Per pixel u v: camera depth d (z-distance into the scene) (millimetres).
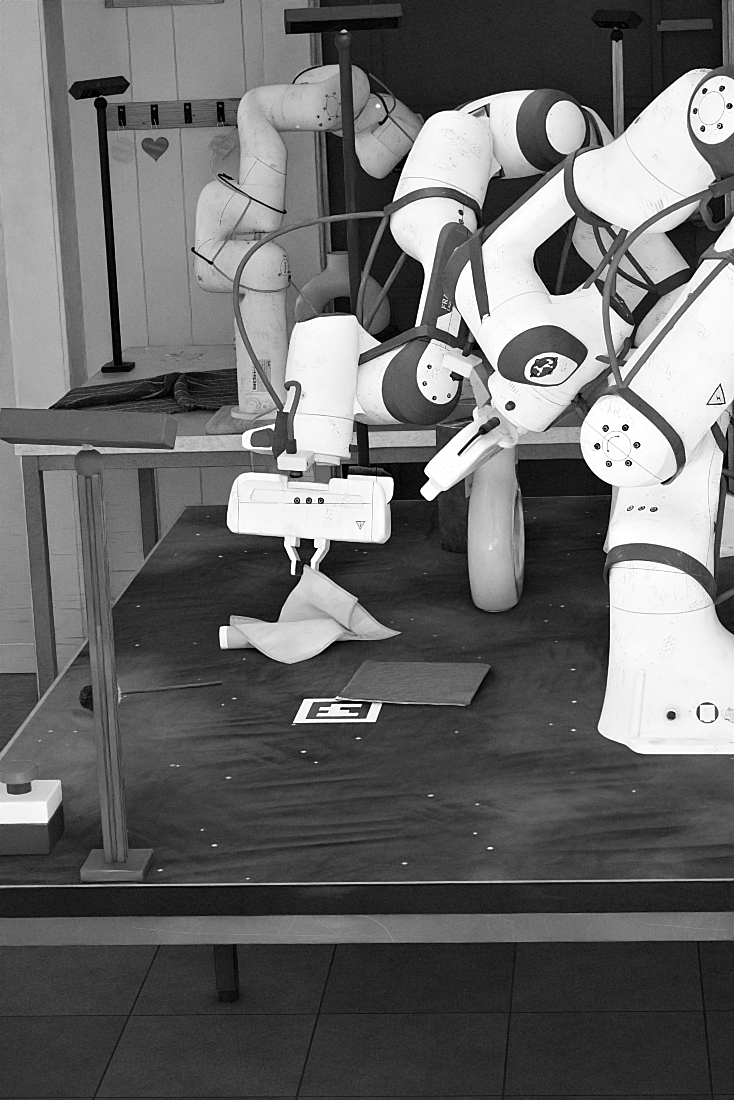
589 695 2977
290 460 3148
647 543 2747
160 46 5806
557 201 2869
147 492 5819
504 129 3350
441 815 2599
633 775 2693
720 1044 3966
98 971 4358
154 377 5235
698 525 2762
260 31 5780
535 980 4238
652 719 2777
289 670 3133
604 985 4205
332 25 3824
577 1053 3958
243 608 3431
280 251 4716
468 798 2646
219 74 5809
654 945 4359
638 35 5776
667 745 2755
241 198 4712
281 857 2502
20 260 5679
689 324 2675
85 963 4394
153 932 2463
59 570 5832
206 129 5839
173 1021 4143
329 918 2444
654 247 3486
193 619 3387
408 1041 4028
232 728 2915
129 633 3333
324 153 5874
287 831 2573
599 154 2808
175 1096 3875
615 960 4304
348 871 2456
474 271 2917
